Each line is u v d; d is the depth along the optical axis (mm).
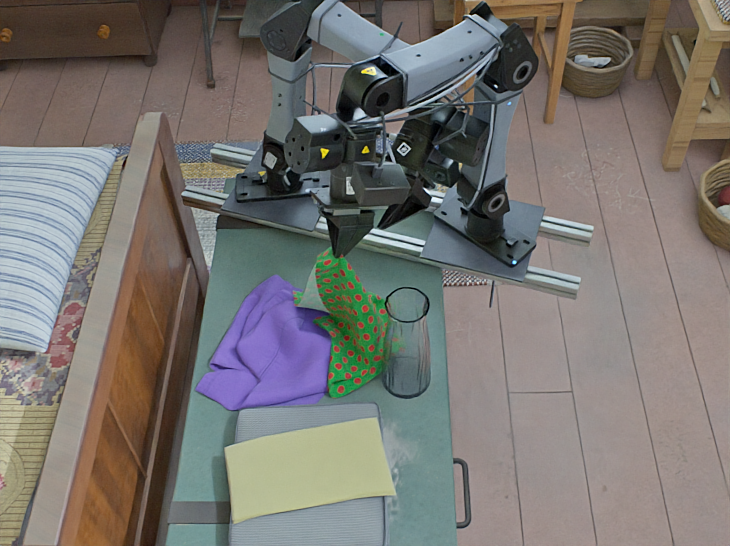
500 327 2116
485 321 2125
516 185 2424
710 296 2152
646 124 2573
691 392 1976
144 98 2728
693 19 2911
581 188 2409
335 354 1414
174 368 1731
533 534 1772
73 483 1150
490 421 1946
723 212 2227
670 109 2614
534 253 2261
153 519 1562
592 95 2647
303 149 1152
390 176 1142
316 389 1404
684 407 1952
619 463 1868
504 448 1901
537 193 2401
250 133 2602
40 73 2832
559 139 2542
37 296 1362
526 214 1611
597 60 2649
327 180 1672
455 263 1540
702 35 2109
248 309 1525
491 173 1426
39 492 1134
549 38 2863
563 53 2388
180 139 2594
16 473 1252
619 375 2012
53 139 2616
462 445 1909
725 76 2709
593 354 2053
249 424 1336
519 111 2627
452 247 1565
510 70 1258
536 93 2681
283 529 1222
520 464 1875
